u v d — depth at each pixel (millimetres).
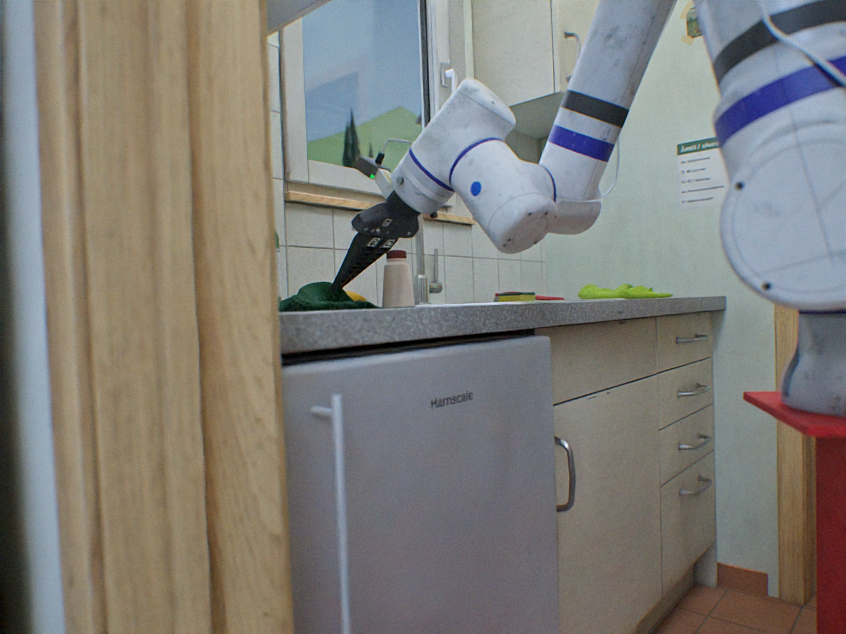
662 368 1487
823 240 485
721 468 1827
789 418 636
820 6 511
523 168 819
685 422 1612
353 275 1050
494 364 870
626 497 1313
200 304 479
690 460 1641
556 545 1000
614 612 1262
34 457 528
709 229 1822
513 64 1786
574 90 860
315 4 1155
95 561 422
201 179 481
